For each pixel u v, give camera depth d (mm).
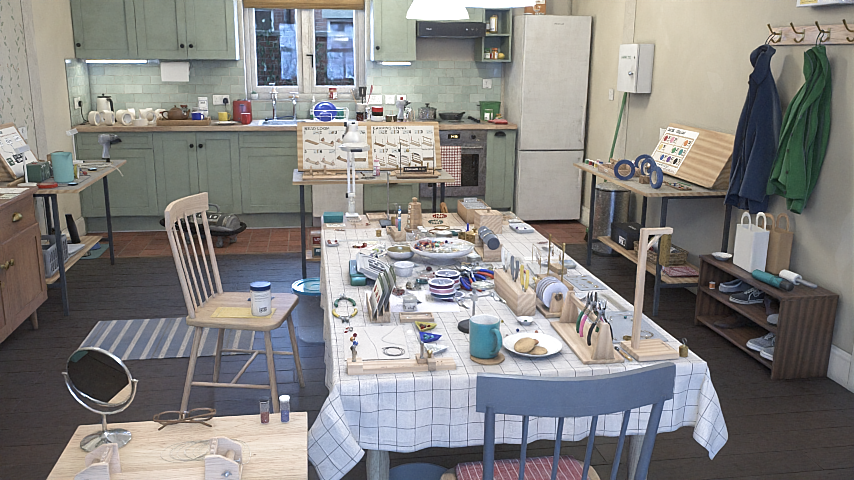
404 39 6577
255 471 1499
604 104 6324
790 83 3887
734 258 4041
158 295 4753
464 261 2833
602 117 6374
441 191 4781
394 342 2029
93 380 1576
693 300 4752
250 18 6762
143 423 1687
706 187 4339
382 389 1797
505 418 1868
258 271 5291
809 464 2857
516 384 1446
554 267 2692
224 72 6707
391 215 3627
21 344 3944
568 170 6739
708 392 1913
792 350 3577
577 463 1946
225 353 3840
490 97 7124
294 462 1533
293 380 3572
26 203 3945
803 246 3819
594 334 2079
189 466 1514
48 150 5500
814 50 3561
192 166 6298
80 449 1575
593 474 1945
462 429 1851
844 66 3494
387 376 1822
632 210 5831
